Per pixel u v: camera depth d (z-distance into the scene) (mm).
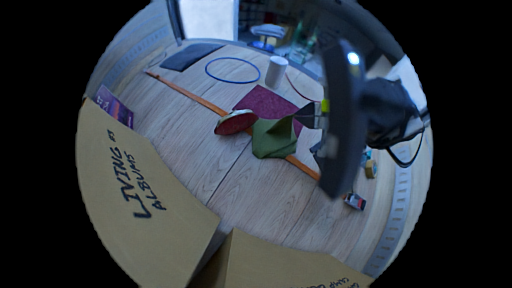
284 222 268
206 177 282
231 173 294
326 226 270
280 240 249
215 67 415
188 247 89
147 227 62
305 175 316
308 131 363
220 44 498
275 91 399
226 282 58
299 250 238
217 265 121
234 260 115
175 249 69
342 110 50
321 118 169
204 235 141
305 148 342
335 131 60
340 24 1723
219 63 427
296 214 278
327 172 73
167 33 362
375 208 268
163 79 370
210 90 368
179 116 323
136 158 146
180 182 266
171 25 312
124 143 124
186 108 335
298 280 83
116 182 56
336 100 53
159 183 170
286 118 246
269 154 312
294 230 262
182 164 282
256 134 321
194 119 326
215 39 545
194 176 278
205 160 295
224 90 373
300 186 304
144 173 143
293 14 2864
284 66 293
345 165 54
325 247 241
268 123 332
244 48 502
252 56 472
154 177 169
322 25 2652
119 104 180
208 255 207
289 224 267
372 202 312
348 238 250
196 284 89
